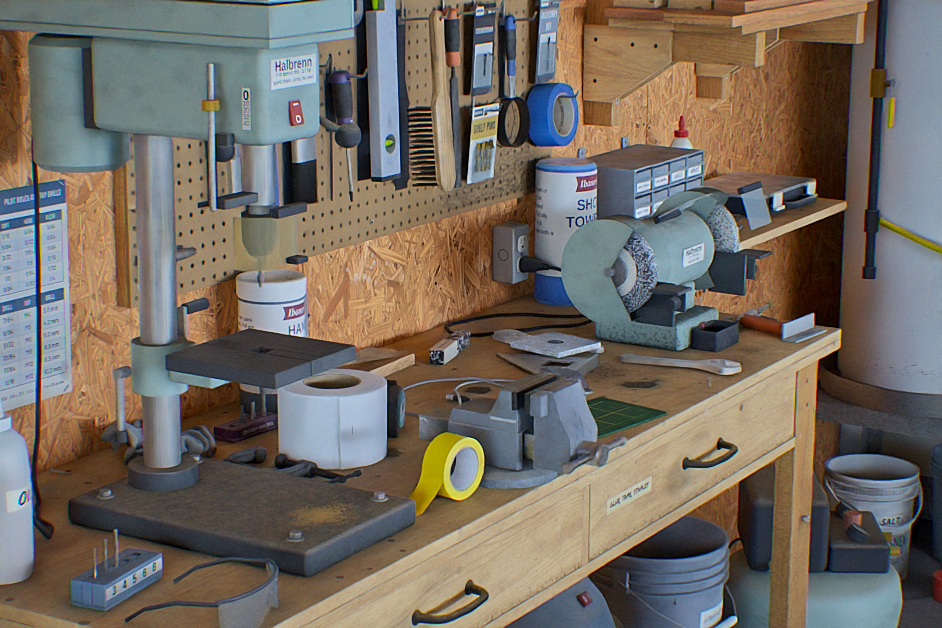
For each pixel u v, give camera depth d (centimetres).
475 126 365.2
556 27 386.0
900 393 477.6
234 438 300.4
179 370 255.3
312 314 338.9
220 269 312.5
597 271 346.9
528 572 288.1
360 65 337.3
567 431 277.5
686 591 412.0
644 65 399.4
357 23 327.7
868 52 475.5
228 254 313.7
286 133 248.4
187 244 305.0
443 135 344.3
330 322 343.6
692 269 359.5
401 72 347.8
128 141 267.6
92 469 288.2
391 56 337.2
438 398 325.0
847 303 493.0
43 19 256.1
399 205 352.4
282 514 258.9
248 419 305.7
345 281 345.9
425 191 358.9
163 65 250.7
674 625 413.4
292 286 309.7
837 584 438.2
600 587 417.2
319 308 340.4
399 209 352.6
